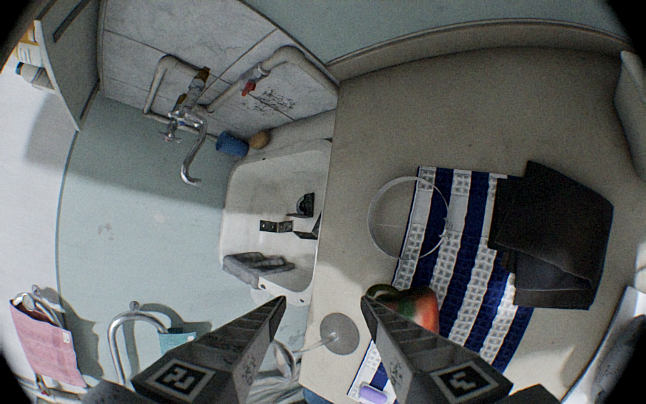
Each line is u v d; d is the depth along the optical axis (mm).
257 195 817
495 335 147
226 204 734
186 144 658
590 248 85
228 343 77
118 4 132
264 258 720
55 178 295
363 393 206
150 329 513
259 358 82
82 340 288
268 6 222
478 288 178
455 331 179
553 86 133
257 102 493
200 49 298
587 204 95
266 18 242
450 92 238
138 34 220
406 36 243
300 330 1097
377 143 302
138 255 524
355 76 353
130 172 509
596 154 93
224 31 260
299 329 1091
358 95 343
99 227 424
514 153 176
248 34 272
